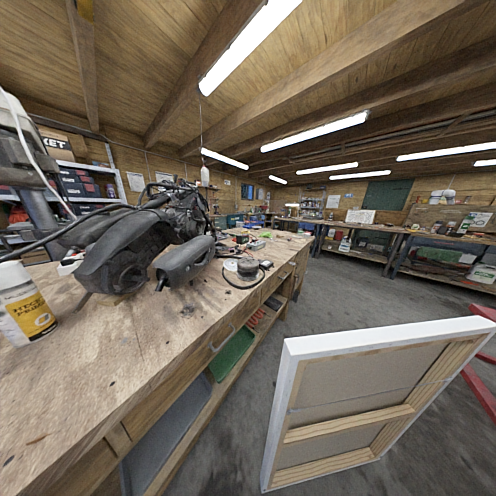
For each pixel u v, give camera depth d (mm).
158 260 353
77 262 620
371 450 583
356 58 774
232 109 1423
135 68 1014
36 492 161
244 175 4166
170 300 448
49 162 544
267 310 1039
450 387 831
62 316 375
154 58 939
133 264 419
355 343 266
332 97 1229
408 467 570
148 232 491
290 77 1020
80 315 380
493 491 526
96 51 905
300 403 375
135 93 1249
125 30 789
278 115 1497
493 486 536
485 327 311
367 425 421
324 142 1855
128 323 359
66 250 767
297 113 1456
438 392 407
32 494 159
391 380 406
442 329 303
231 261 703
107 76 1086
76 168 1547
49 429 191
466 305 1555
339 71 840
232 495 505
